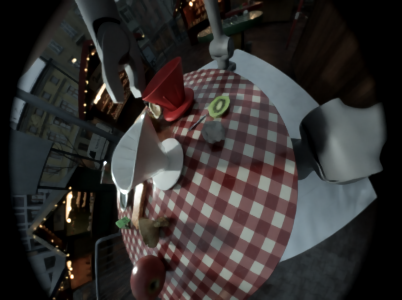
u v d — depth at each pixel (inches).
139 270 2.75
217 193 4.27
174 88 4.64
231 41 7.23
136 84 4.92
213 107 5.42
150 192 6.65
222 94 5.89
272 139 3.56
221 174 4.45
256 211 3.16
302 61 22.11
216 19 5.24
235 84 5.60
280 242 2.19
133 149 4.80
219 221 3.81
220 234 3.58
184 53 150.44
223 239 3.43
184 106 6.09
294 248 3.32
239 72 10.80
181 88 5.29
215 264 3.13
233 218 3.56
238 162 4.19
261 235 2.71
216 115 5.13
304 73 22.43
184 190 5.20
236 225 3.39
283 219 2.43
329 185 2.88
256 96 4.53
